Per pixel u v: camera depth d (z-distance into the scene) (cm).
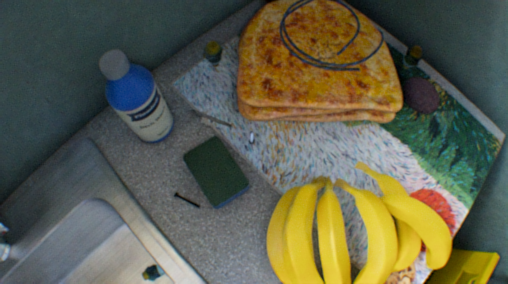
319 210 38.6
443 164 47.3
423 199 44.9
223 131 48.9
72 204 43.1
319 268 40.9
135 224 42.4
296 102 44.9
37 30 30.1
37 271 44.1
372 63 47.4
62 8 31.0
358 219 43.6
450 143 48.9
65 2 30.7
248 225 43.2
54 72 36.6
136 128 41.7
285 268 37.7
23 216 41.7
